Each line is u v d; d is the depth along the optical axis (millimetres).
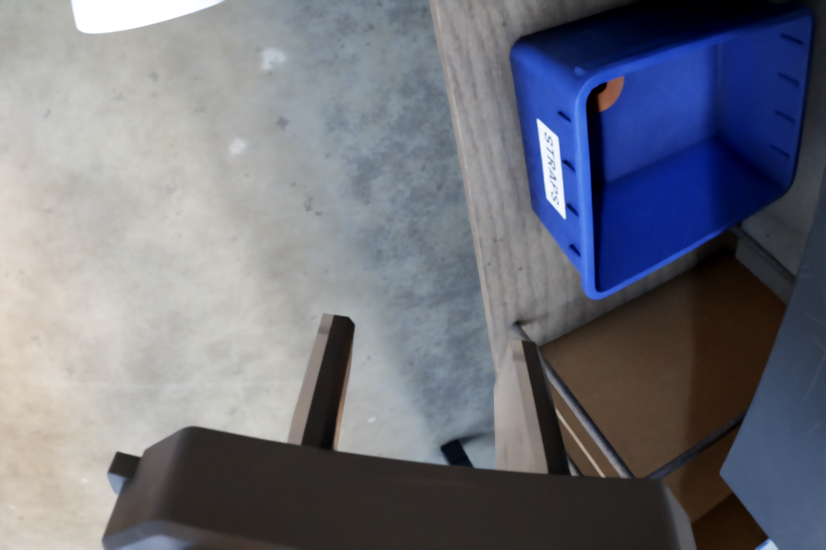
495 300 953
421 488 102
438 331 1252
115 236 842
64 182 755
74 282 853
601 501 104
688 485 825
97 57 676
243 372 1109
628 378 989
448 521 97
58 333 890
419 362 1287
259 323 1056
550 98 637
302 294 1056
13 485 1034
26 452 1000
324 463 104
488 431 1567
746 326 1007
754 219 1151
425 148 977
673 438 889
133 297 917
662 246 793
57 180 748
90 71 683
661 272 1099
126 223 839
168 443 105
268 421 1216
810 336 140
